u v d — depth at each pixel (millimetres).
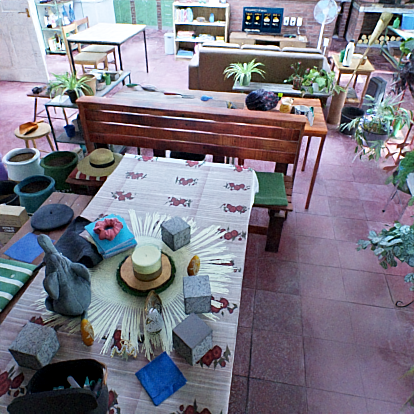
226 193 1934
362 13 7667
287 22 6386
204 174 2088
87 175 2574
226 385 1090
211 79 4625
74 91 2832
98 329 1243
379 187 3375
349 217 2995
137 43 7914
